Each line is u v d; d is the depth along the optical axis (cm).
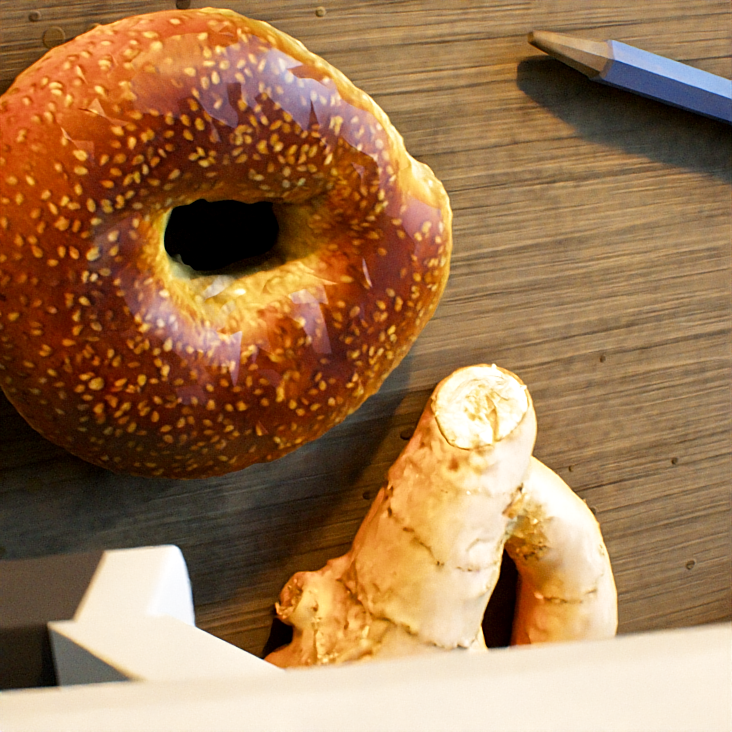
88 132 29.7
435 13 34.8
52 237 30.0
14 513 35.5
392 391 38.2
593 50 35.8
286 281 33.8
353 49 34.4
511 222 37.7
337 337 34.1
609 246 39.1
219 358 33.0
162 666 9.2
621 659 6.6
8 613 10.6
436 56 35.2
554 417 40.5
